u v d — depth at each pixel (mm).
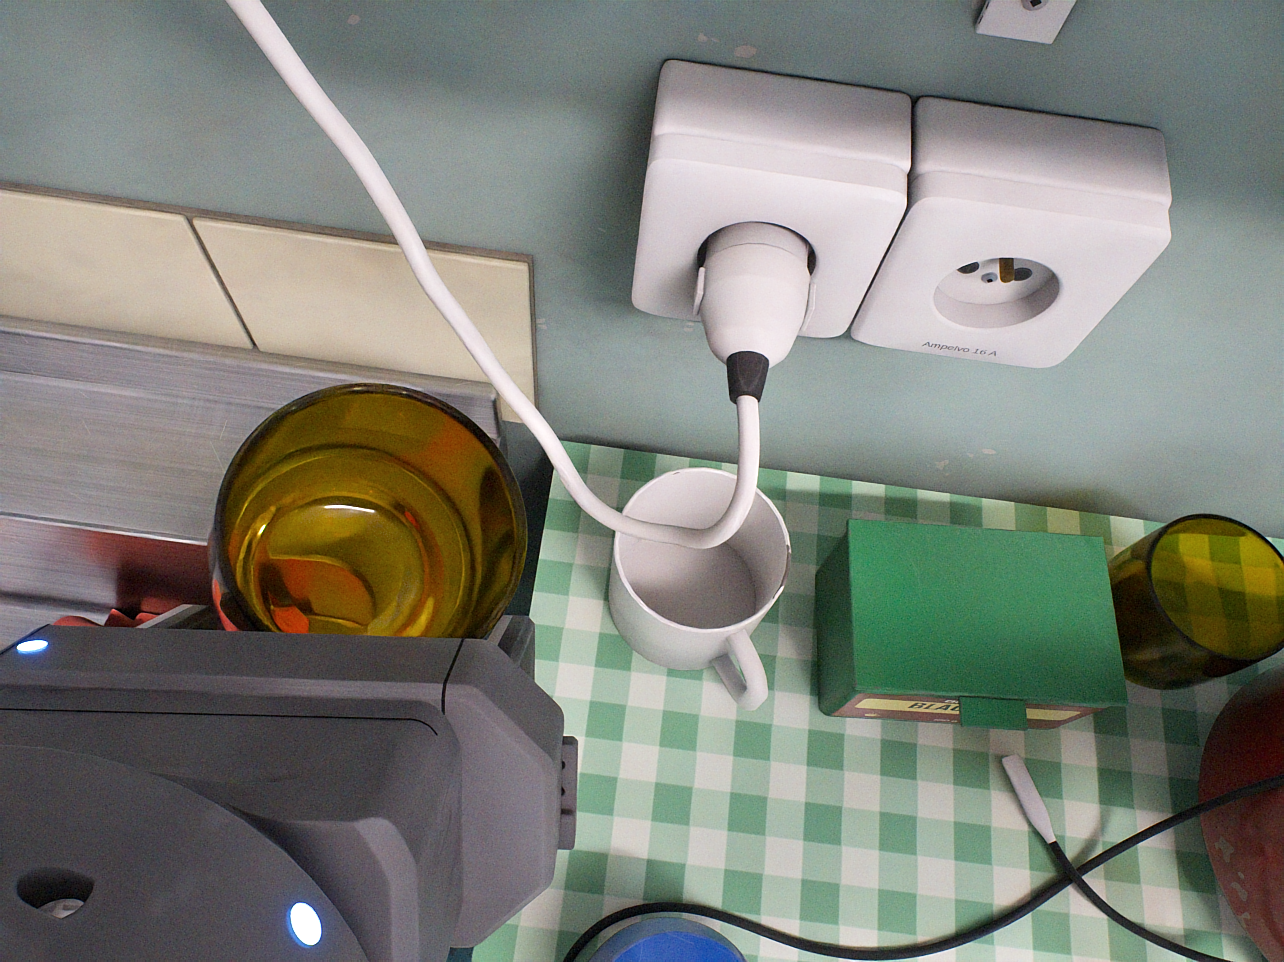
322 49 336
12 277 481
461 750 175
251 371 521
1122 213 307
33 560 575
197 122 376
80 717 162
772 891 487
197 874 106
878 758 517
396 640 193
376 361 514
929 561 482
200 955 98
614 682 523
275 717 165
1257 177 340
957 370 470
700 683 526
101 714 164
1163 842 510
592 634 532
